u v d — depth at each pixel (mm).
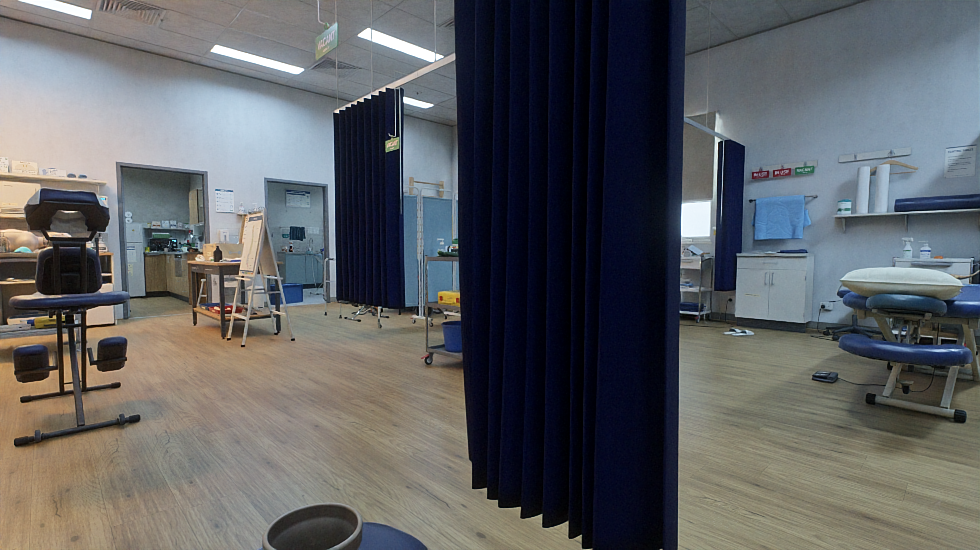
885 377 3385
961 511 1636
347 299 4442
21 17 5365
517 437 854
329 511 616
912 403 2640
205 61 6599
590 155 688
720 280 5611
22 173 5307
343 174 4357
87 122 5883
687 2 5024
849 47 5083
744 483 1832
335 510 615
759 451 2126
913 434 2326
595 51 678
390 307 3851
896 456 2076
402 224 3807
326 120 8043
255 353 4155
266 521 1570
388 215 3798
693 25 5534
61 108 5710
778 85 5582
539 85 782
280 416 2569
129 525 1546
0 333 3916
